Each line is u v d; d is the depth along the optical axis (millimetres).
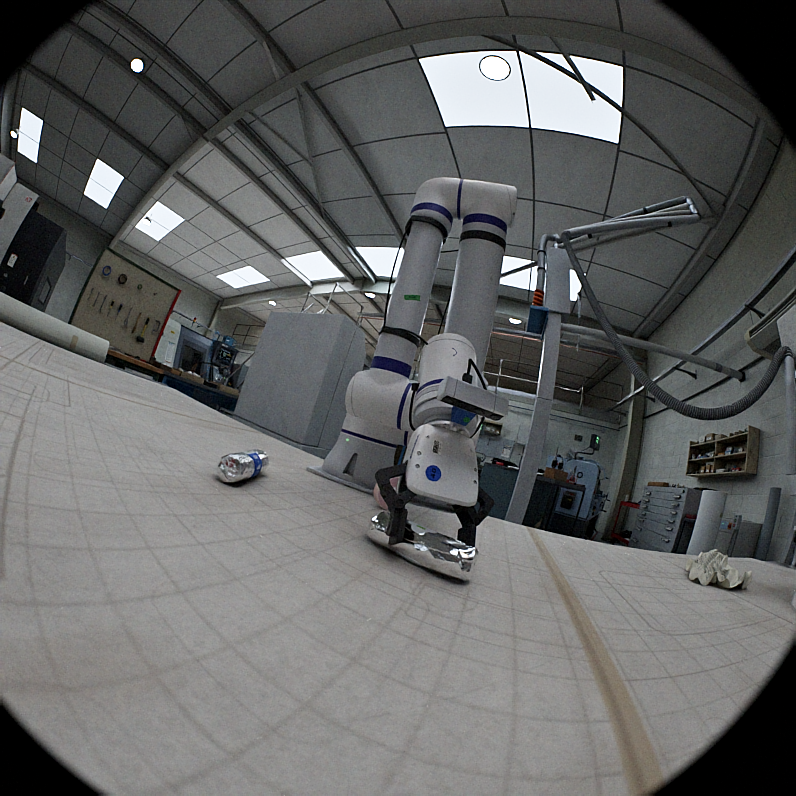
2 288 1230
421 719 73
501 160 2717
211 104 2296
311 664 103
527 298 5869
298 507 380
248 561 192
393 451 727
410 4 782
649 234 2348
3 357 227
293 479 537
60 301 5162
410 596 212
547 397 1773
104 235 5749
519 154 2479
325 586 196
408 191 4075
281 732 51
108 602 72
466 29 843
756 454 933
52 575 56
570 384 9788
